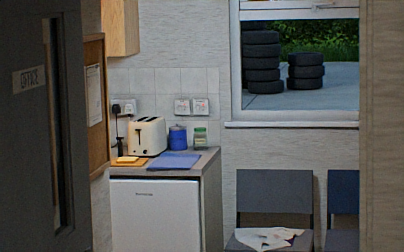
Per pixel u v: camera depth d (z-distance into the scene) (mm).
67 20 2320
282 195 4719
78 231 2409
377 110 1384
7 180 1930
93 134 3038
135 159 4416
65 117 2324
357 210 4657
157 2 4792
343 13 4669
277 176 4726
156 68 4844
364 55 1413
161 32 4815
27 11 2045
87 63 2973
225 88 4800
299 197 4703
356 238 4529
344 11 4666
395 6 1353
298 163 4793
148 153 4562
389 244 1415
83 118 2452
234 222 4913
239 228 4775
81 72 2435
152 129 4555
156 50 4837
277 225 4871
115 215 4393
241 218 4902
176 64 4829
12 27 1957
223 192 4897
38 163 2113
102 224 3199
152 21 4815
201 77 4806
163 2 4786
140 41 4845
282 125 4740
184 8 4771
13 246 1962
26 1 2039
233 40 4800
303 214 4833
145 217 4366
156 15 4805
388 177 1398
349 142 4723
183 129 4758
